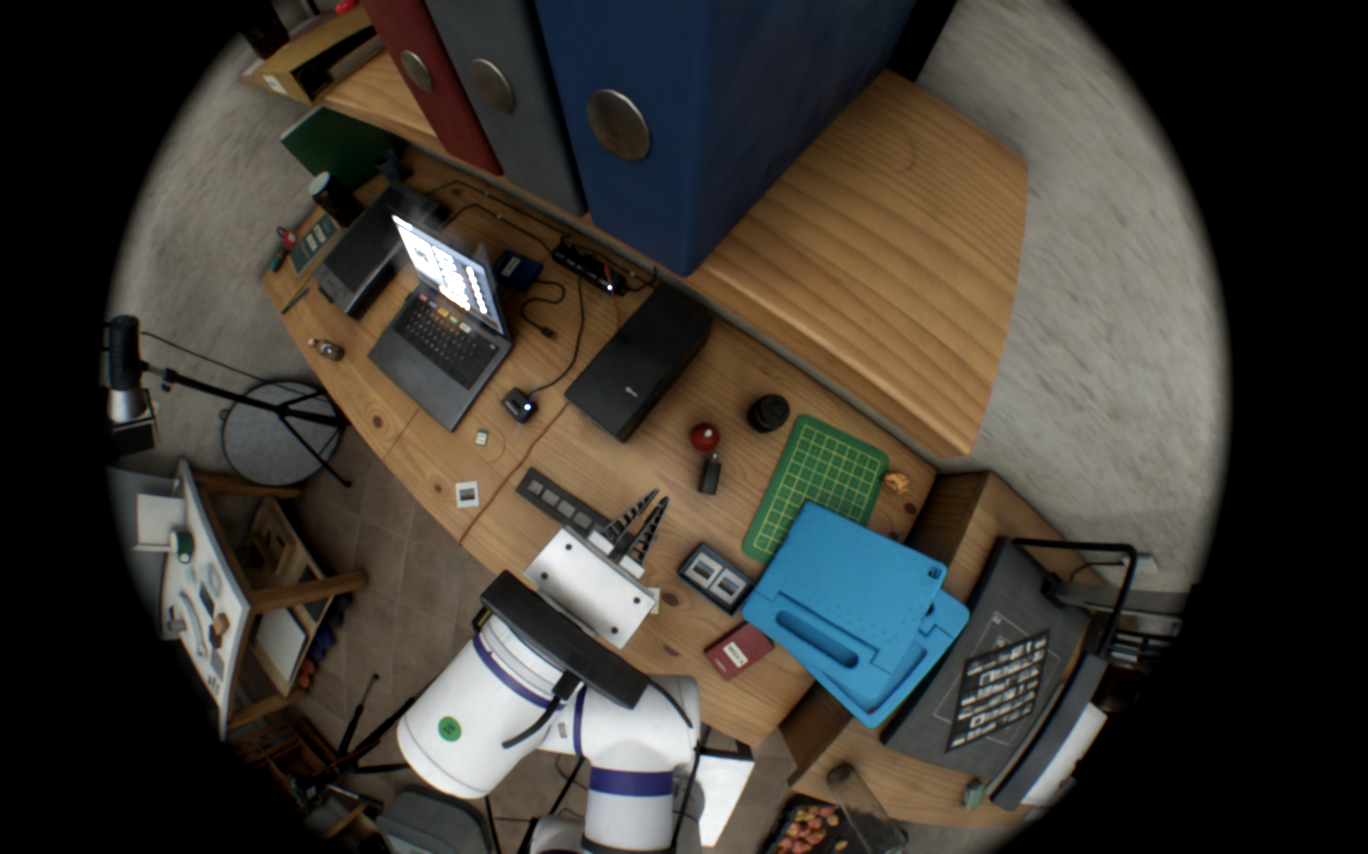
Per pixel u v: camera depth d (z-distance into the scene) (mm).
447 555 1303
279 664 930
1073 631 401
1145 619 355
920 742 379
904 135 163
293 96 198
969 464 564
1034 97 131
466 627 1231
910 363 128
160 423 579
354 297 708
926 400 124
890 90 176
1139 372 196
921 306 134
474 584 1277
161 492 553
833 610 510
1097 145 117
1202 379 121
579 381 590
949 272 139
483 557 626
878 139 160
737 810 1011
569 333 735
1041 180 176
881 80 179
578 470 668
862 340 130
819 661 477
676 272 131
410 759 161
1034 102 134
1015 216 151
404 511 1344
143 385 477
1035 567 414
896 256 140
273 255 822
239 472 979
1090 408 279
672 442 680
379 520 1331
